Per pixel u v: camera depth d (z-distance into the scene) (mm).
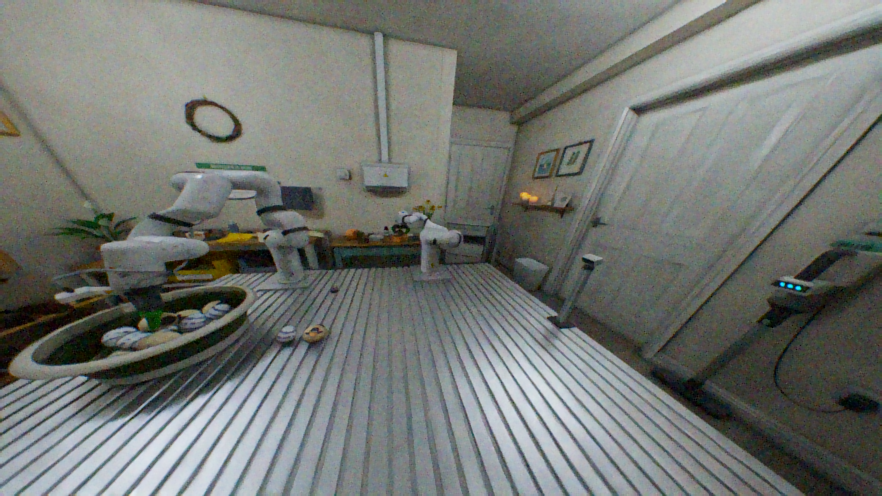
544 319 675
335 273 994
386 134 1395
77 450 309
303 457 309
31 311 951
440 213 1787
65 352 404
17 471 286
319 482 284
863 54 658
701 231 1023
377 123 1379
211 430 340
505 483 288
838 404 684
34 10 923
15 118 1041
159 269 452
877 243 572
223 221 1487
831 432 697
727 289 901
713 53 911
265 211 714
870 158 623
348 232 1506
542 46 1220
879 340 622
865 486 644
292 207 1452
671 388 1020
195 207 511
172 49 1054
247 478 285
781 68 795
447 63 1297
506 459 314
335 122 1333
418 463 307
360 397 402
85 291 387
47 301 1077
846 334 667
